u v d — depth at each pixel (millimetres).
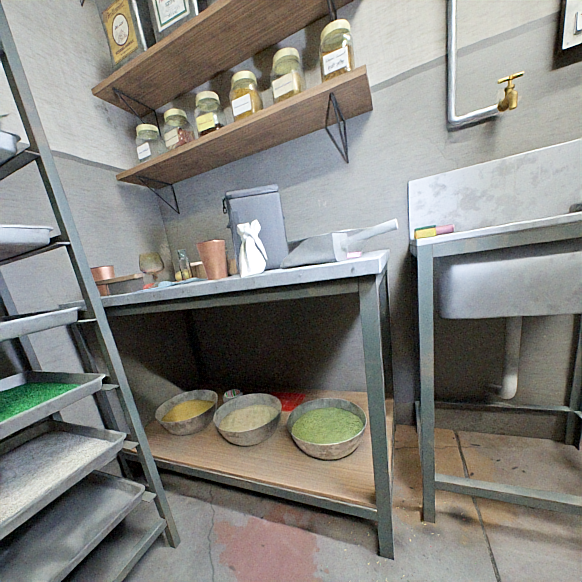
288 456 921
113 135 1210
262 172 1158
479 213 902
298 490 792
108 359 687
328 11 899
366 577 697
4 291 816
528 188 837
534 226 518
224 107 1140
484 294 604
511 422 1065
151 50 950
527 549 699
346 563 735
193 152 1037
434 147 908
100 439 782
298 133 1024
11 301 830
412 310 1040
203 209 1325
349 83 768
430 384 683
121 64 1041
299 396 1299
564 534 718
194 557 816
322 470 837
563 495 659
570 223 497
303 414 1043
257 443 1003
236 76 931
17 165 589
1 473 702
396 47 871
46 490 611
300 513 900
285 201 1156
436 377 1127
